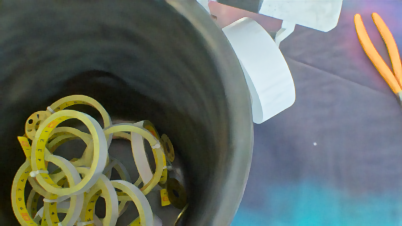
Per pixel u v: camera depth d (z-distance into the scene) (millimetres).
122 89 575
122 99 595
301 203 600
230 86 373
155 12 424
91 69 543
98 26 478
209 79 411
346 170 614
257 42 543
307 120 638
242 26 562
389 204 598
